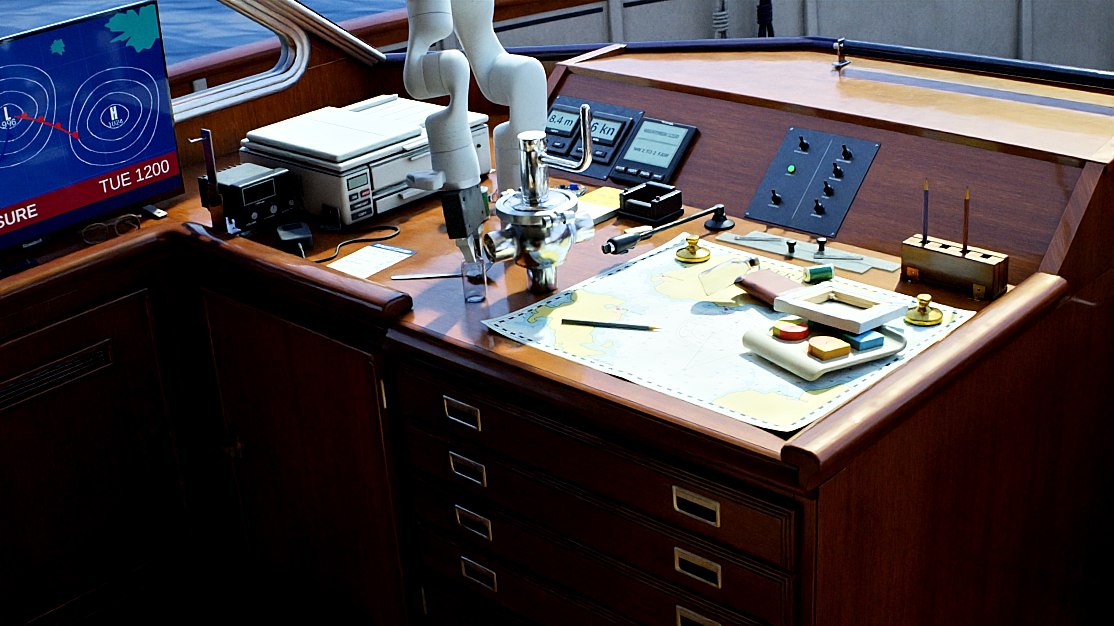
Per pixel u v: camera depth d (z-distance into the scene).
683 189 2.840
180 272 2.868
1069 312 2.394
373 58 3.539
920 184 2.562
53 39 2.745
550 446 2.205
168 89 2.968
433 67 2.302
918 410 2.051
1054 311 2.344
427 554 2.541
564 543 2.269
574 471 2.186
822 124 2.741
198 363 2.939
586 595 2.271
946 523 2.220
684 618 2.138
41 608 2.770
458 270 2.581
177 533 2.982
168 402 2.888
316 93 3.501
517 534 2.338
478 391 2.298
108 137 2.889
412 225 2.810
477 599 2.496
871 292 2.379
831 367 2.080
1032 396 2.356
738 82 2.980
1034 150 2.458
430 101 3.559
